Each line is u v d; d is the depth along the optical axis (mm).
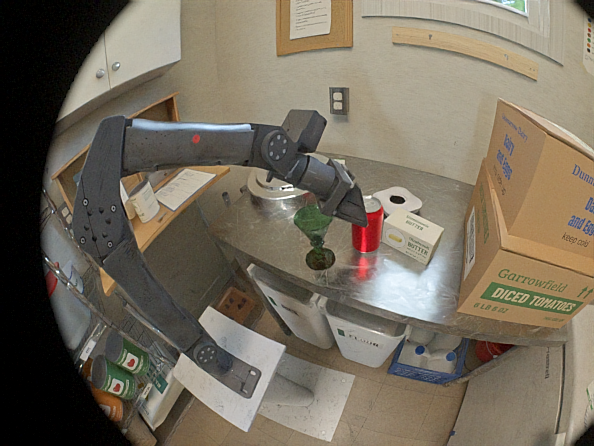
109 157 79
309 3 502
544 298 278
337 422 761
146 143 119
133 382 315
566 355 273
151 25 229
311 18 554
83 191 60
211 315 405
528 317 325
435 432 668
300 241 552
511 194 290
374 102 741
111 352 275
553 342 286
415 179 772
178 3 256
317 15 539
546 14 201
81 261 322
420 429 701
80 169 278
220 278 1363
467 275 416
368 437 691
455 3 359
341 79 721
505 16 306
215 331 376
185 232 1020
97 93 185
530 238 269
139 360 379
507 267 282
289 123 340
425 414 773
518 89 467
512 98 501
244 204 671
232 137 217
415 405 828
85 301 189
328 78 734
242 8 548
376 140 841
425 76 602
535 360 415
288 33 621
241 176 1315
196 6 433
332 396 886
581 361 211
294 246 539
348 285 458
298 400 640
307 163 364
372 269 489
